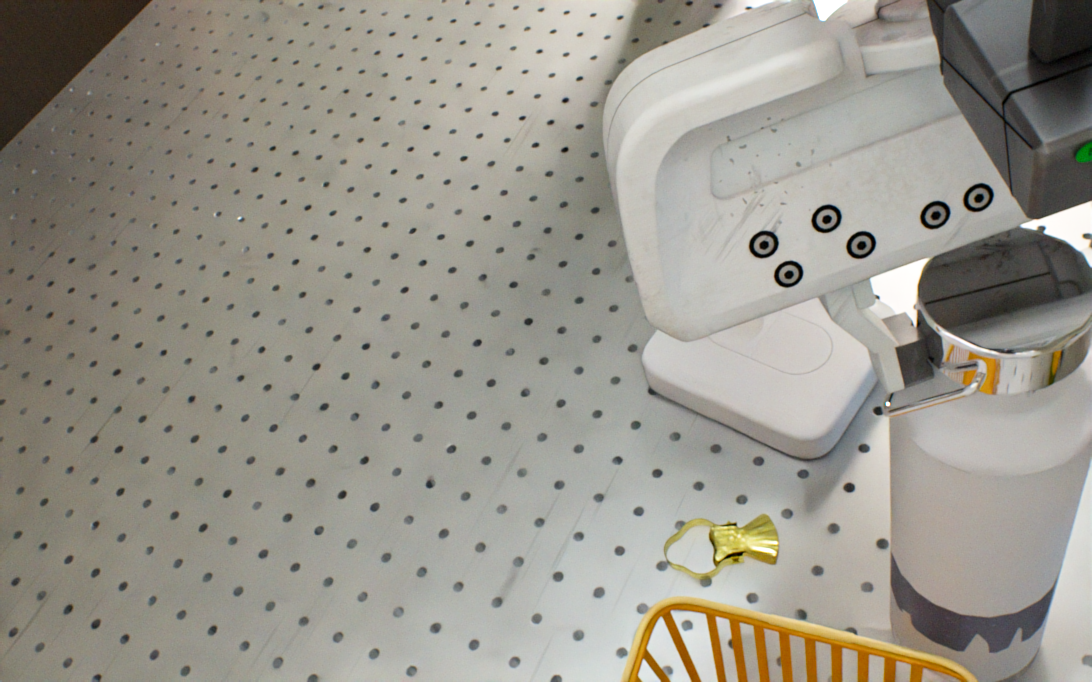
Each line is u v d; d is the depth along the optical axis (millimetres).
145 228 844
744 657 467
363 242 769
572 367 650
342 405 678
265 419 688
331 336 718
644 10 854
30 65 1313
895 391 326
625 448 605
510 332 680
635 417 616
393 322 712
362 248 765
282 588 605
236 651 588
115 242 846
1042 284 306
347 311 729
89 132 951
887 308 590
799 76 256
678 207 280
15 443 732
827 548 538
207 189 855
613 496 588
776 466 574
